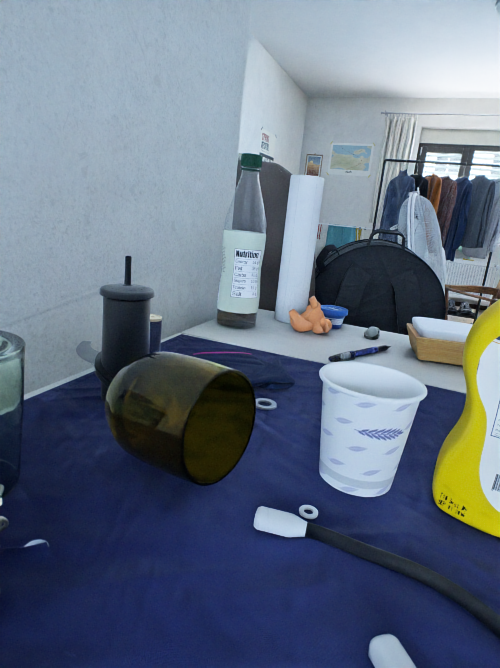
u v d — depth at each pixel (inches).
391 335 30.62
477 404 10.58
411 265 40.27
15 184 15.76
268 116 198.10
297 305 30.69
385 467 11.71
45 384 18.87
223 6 26.57
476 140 223.99
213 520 10.50
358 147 240.84
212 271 31.87
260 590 8.68
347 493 12.09
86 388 17.02
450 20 141.34
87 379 17.87
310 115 246.55
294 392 18.71
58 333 19.02
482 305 234.46
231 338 25.85
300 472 12.86
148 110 21.85
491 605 8.89
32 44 15.36
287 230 29.91
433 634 8.11
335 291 42.10
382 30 153.51
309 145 250.01
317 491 12.04
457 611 8.66
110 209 20.62
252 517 10.75
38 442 13.02
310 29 158.68
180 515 10.56
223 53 27.60
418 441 15.49
